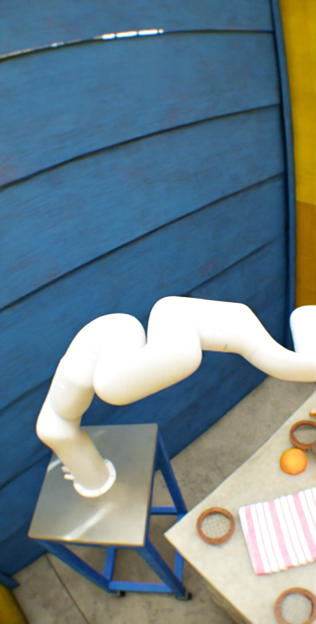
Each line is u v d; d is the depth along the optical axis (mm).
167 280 1342
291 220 1649
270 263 1749
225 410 2054
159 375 544
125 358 585
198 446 1933
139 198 1115
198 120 1120
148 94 969
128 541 803
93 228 1055
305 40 1114
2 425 1120
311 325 605
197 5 909
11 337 1024
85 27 757
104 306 1204
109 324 653
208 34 993
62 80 800
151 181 1117
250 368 2050
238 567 680
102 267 1140
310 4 998
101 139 943
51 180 912
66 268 1049
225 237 1454
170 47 938
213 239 1414
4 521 1283
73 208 988
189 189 1228
